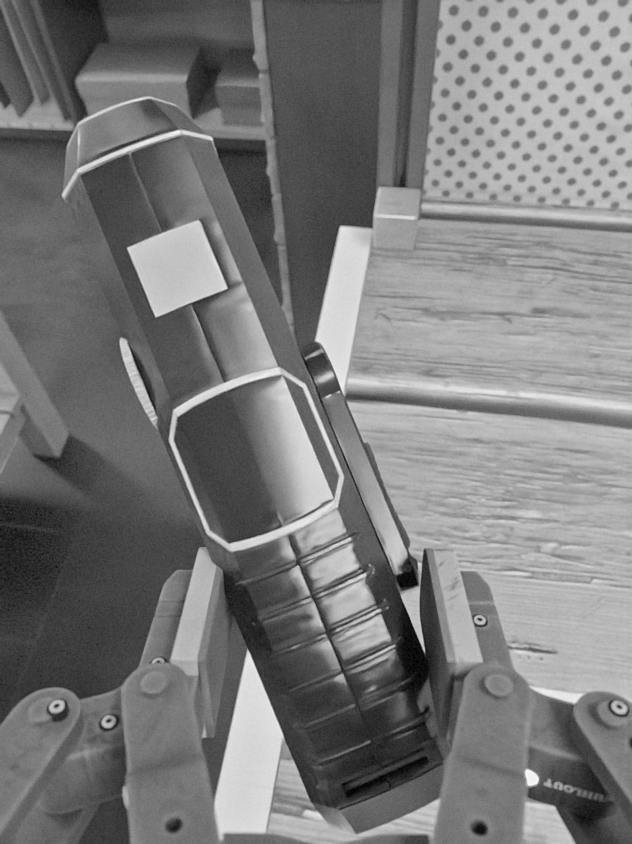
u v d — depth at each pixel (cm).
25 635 115.6
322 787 15.0
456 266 60.0
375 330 56.1
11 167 193.0
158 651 14.1
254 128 186.3
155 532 125.7
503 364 53.5
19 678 111.6
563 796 12.4
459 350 54.5
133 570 121.6
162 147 15.5
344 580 15.1
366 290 58.8
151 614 116.9
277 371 15.3
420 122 55.7
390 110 55.3
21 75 193.2
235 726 39.5
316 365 17.2
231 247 15.6
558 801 12.5
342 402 17.3
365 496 17.2
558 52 53.4
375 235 60.5
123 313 15.7
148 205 15.4
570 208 63.8
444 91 57.4
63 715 12.0
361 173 89.3
